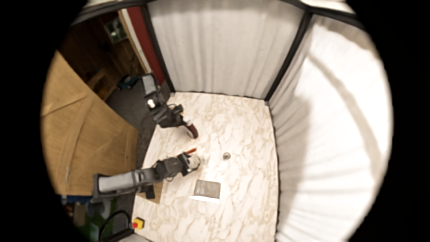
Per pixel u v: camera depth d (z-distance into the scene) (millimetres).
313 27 281
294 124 553
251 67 707
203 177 626
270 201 526
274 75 740
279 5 294
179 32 519
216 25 474
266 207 506
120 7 180
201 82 944
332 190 203
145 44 1322
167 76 815
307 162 387
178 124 577
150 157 677
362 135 135
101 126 750
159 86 2127
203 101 972
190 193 565
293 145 536
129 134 1257
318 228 174
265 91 917
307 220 252
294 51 476
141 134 1530
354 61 139
